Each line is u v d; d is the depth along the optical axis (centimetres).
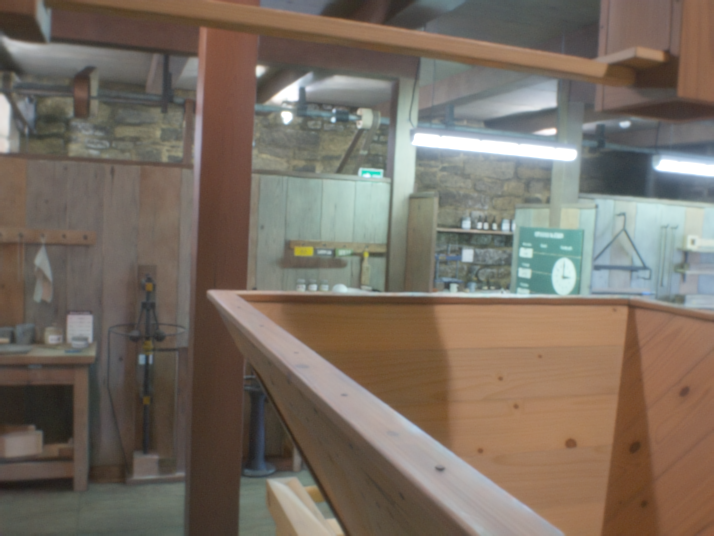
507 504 39.9
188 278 459.4
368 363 141.8
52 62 704.4
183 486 427.1
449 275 971.9
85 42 423.2
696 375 142.9
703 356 143.9
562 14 462.8
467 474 44.5
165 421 462.7
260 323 101.3
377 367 142.1
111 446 452.1
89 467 447.7
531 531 36.4
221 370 278.0
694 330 149.5
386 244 502.7
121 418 452.7
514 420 147.3
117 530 362.4
